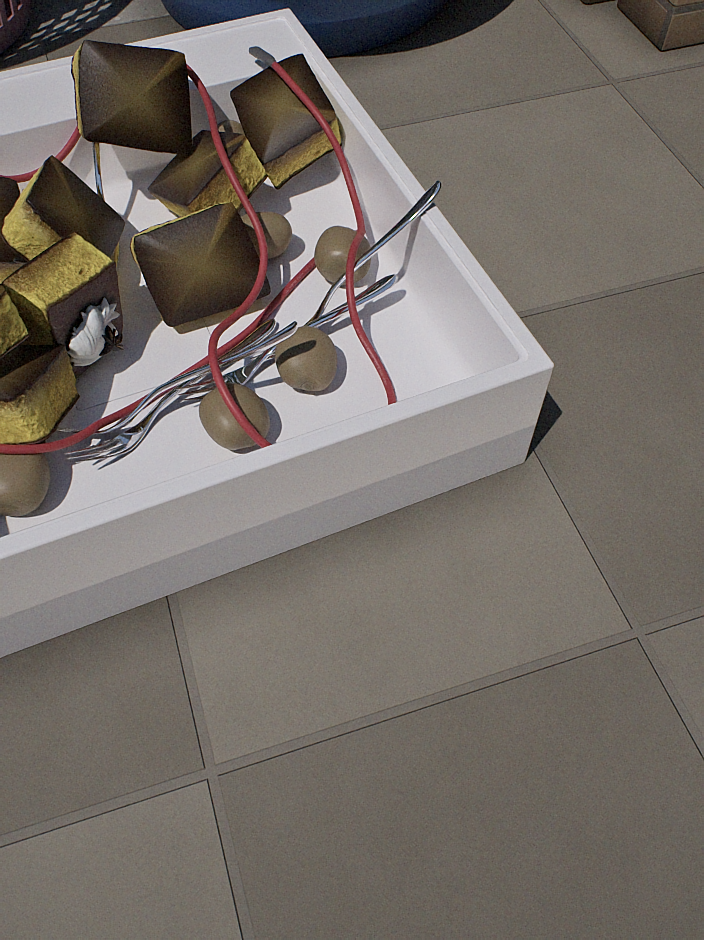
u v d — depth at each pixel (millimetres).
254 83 732
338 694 544
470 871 485
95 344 605
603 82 935
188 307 651
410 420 532
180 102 687
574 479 638
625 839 495
